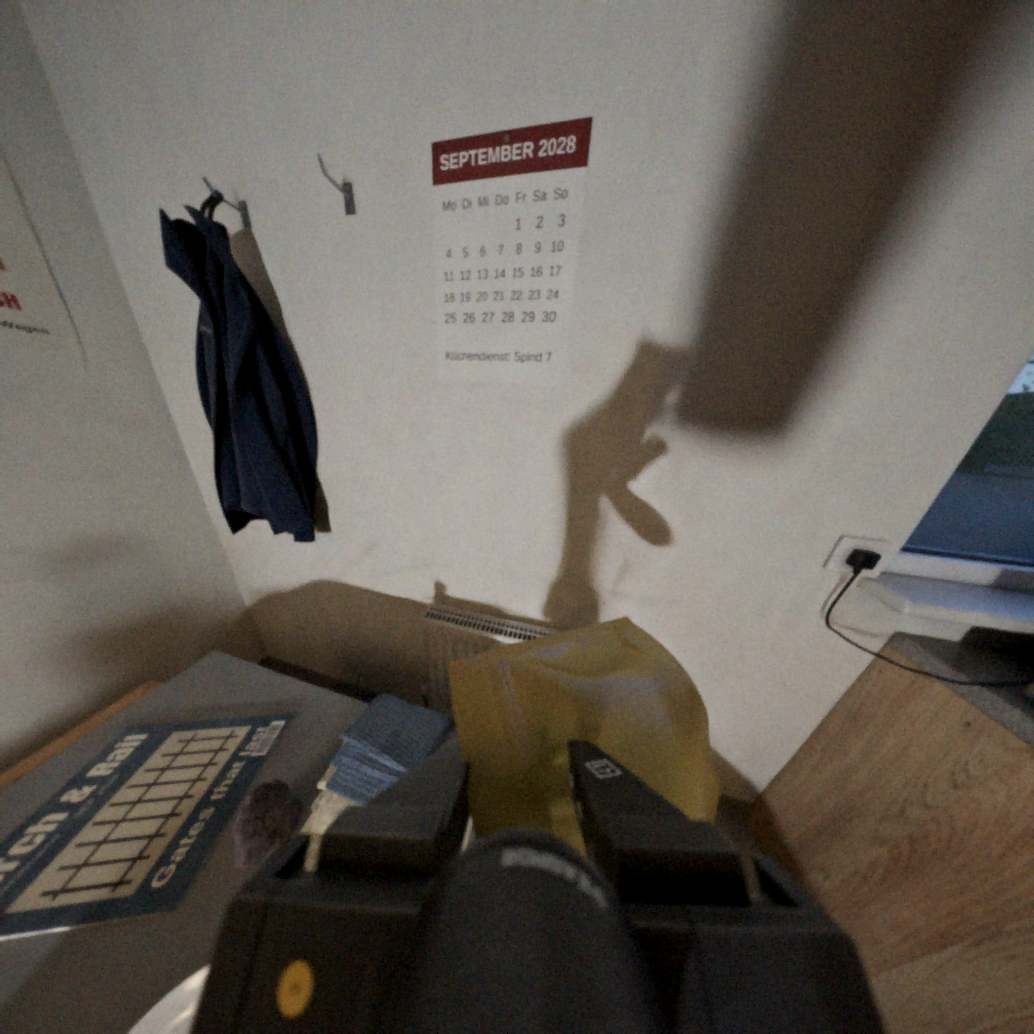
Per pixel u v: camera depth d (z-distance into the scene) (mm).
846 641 587
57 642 674
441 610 776
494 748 126
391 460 699
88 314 660
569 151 415
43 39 535
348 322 598
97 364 684
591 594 700
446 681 823
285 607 1060
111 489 734
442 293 530
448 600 828
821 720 673
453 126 439
